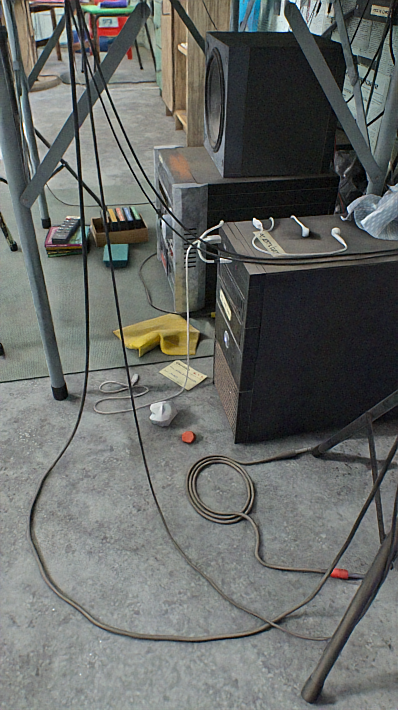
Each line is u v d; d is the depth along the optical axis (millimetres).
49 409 1026
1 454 932
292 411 925
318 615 711
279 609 717
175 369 1129
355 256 771
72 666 656
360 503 859
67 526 817
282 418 931
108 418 1008
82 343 1193
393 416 999
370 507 853
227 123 1061
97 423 997
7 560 770
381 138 853
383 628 698
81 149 2381
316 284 759
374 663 663
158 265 1495
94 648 673
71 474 899
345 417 969
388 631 695
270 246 793
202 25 2126
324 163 1149
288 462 927
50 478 892
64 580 747
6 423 994
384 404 693
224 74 1037
